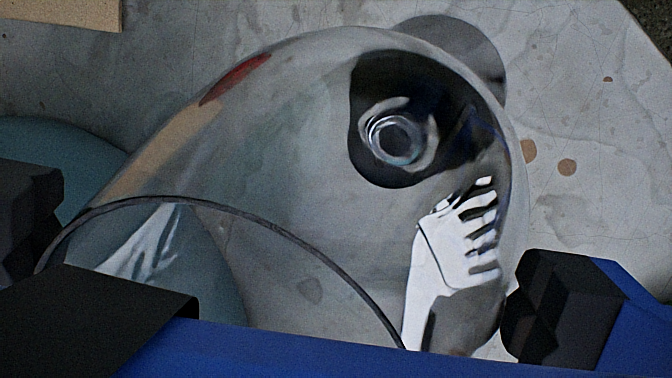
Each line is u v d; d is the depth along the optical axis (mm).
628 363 77
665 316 74
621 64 252
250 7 291
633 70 251
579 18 251
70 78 335
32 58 338
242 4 292
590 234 281
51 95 342
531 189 282
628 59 251
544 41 258
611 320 79
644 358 75
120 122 335
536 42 259
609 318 79
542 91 266
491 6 260
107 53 322
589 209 277
